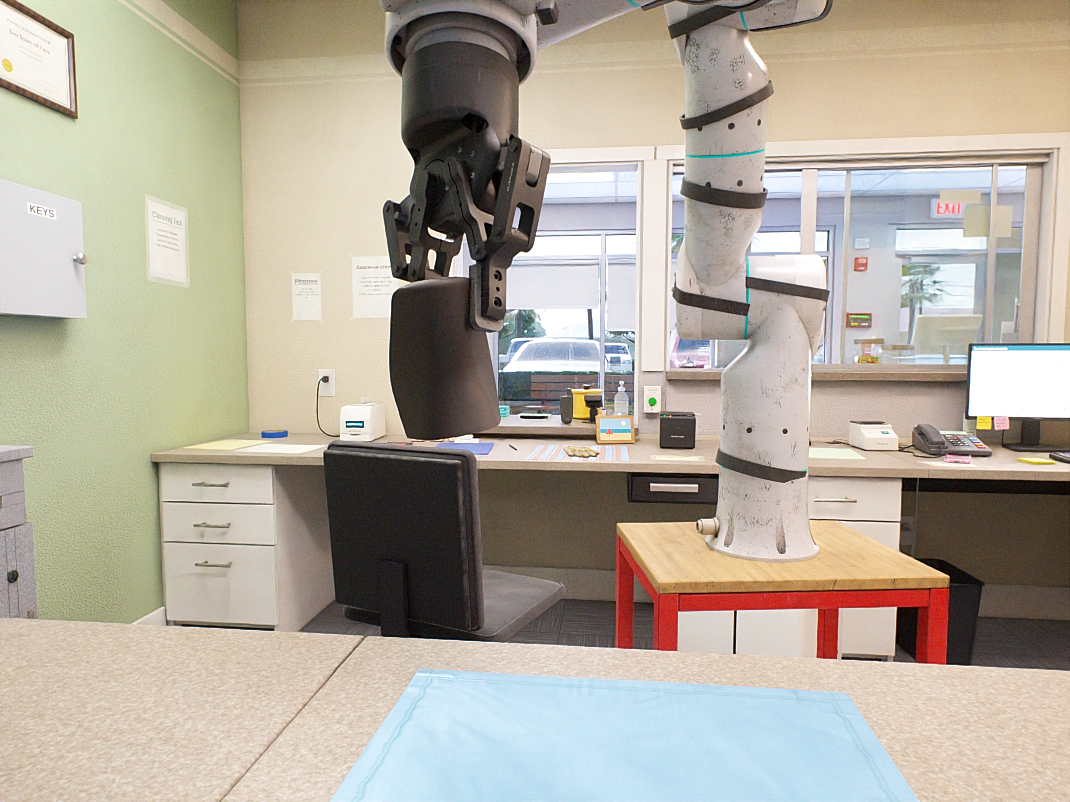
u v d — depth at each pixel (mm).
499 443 2843
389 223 460
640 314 2979
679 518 3024
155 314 2558
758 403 935
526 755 333
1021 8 2723
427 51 406
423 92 404
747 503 950
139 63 2459
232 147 3060
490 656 444
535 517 3098
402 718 367
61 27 2095
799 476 945
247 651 451
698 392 2975
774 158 2869
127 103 2401
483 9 397
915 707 381
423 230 428
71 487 2169
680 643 2070
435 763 326
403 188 3059
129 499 2430
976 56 2754
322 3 3041
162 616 2594
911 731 356
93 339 2255
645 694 393
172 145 2646
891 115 2806
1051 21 2713
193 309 2788
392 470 1567
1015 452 2600
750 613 1886
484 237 395
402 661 437
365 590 1662
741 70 819
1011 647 2585
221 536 2548
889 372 2835
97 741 346
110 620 2344
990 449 2683
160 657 442
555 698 388
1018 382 2667
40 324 2046
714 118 844
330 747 341
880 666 431
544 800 299
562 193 6761
